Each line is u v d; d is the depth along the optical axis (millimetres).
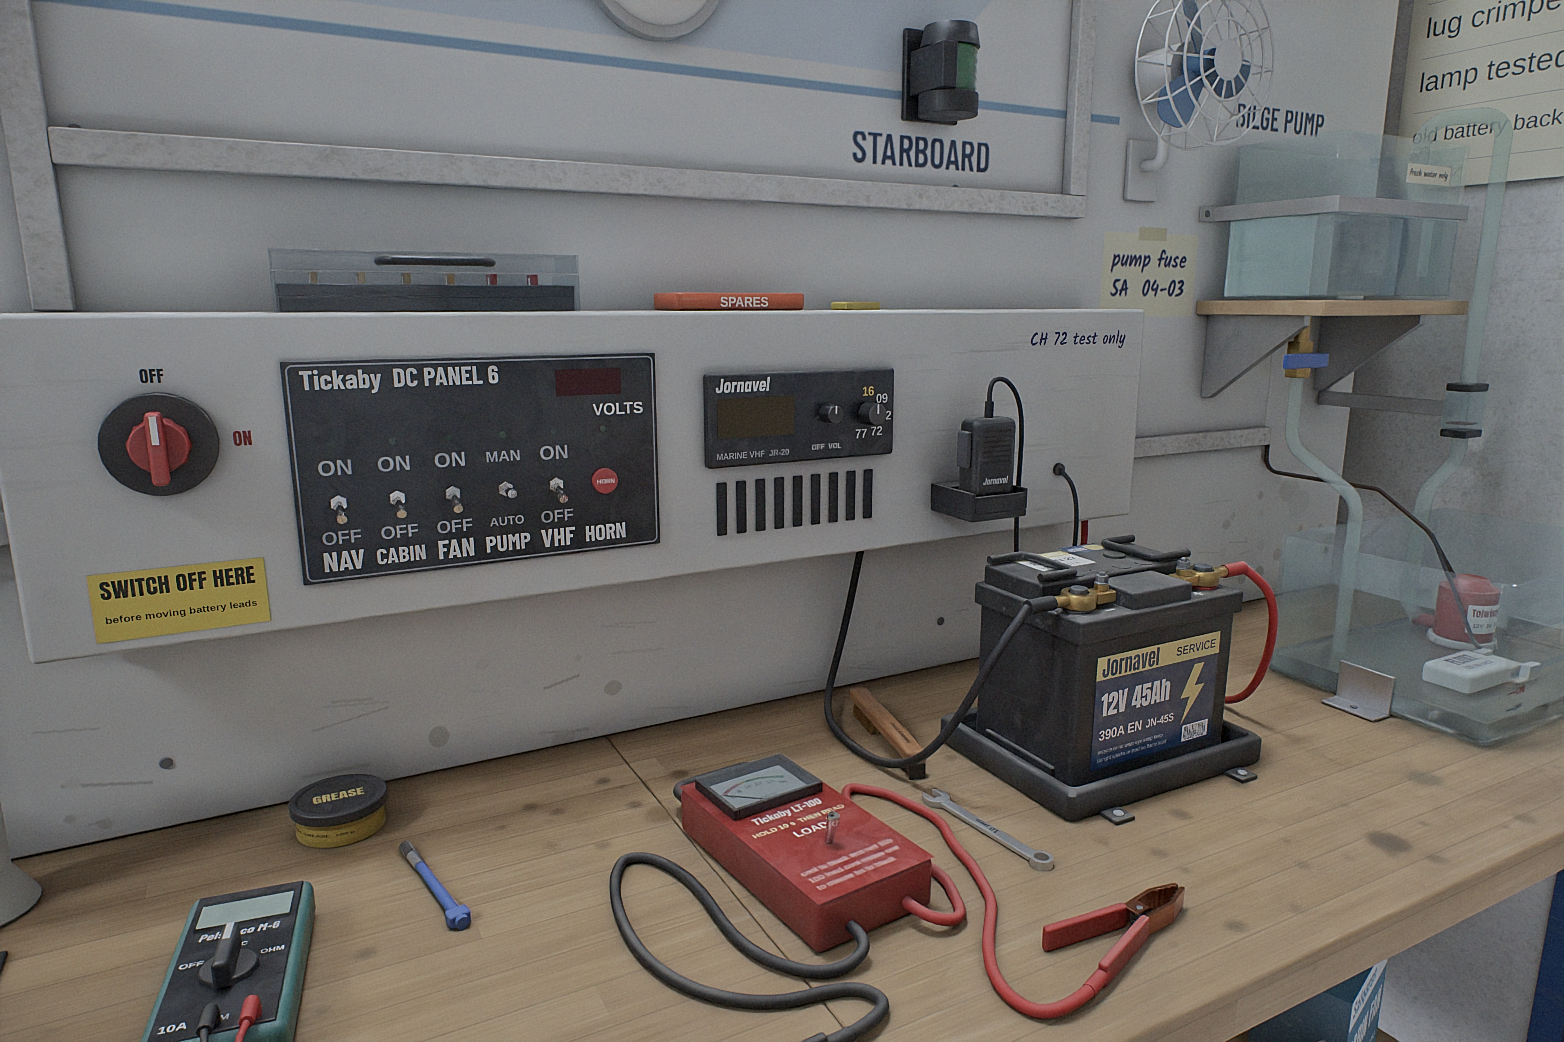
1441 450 1468
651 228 936
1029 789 886
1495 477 1407
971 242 1112
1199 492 1372
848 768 945
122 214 743
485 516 809
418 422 771
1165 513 1347
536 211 884
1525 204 1340
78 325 662
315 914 720
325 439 742
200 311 777
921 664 1193
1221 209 1271
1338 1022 1297
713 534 916
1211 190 1274
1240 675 1181
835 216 1026
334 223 810
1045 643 885
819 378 924
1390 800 885
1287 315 1187
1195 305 1300
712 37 929
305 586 758
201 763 838
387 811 865
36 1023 611
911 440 1002
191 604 724
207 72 751
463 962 667
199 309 777
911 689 1138
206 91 753
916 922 711
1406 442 1511
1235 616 1404
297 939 648
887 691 1133
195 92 750
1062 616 858
